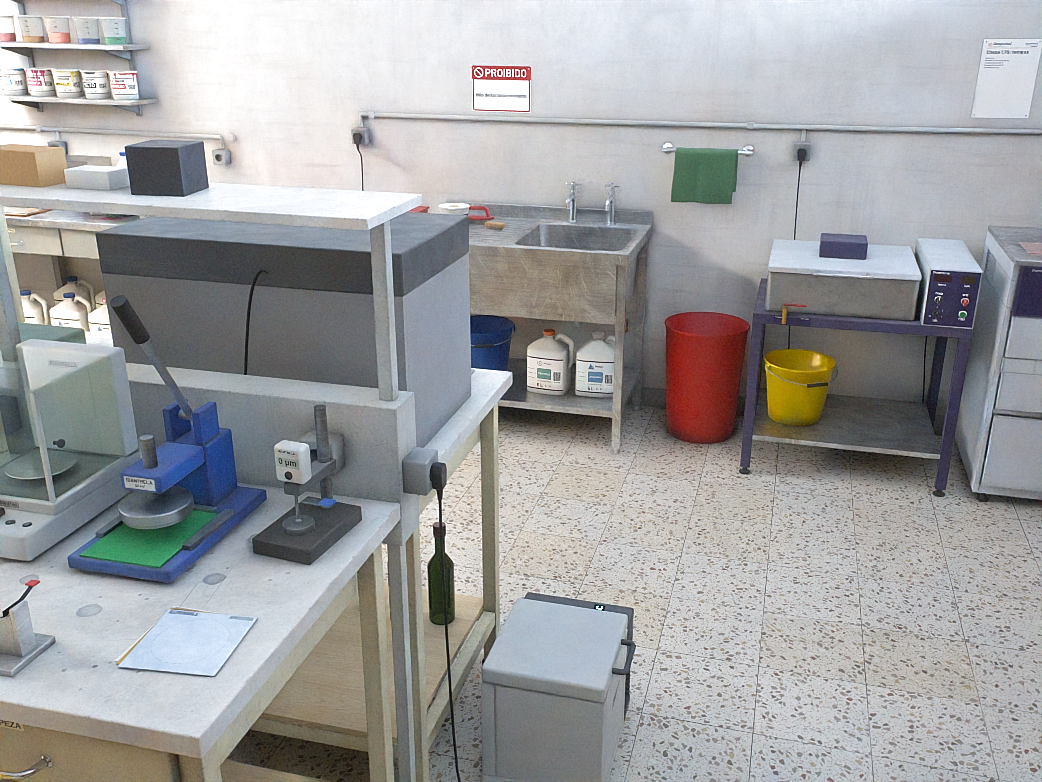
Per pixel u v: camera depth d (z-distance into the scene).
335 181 4.908
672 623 3.145
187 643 1.523
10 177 1.967
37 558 1.767
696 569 3.450
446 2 4.469
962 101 4.066
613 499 3.943
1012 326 3.642
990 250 4.040
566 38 4.385
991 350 3.817
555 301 4.163
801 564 3.486
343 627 2.775
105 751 1.433
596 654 2.405
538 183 4.641
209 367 2.188
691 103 4.340
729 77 4.264
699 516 3.813
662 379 4.813
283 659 1.546
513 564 3.476
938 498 3.966
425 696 2.328
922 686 2.864
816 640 3.066
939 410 4.516
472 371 2.668
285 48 4.741
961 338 3.751
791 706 2.776
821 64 4.154
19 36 5.091
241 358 2.158
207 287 2.118
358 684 2.542
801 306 3.865
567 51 4.403
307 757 2.582
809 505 3.903
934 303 3.732
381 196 1.892
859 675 2.908
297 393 1.970
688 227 4.528
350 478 1.978
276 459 1.743
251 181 5.028
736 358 4.330
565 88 4.460
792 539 3.651
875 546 3.607
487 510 2.764
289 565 1.742
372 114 4.714
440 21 4.505
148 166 1.860
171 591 1.665
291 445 1.734
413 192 4.820
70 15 4.977
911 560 3.517
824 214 4.354
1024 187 4.115
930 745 2.637
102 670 1.468
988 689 2.856
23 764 1.488
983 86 4.025
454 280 2.303
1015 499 3.963
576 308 4.149
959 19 3.971
